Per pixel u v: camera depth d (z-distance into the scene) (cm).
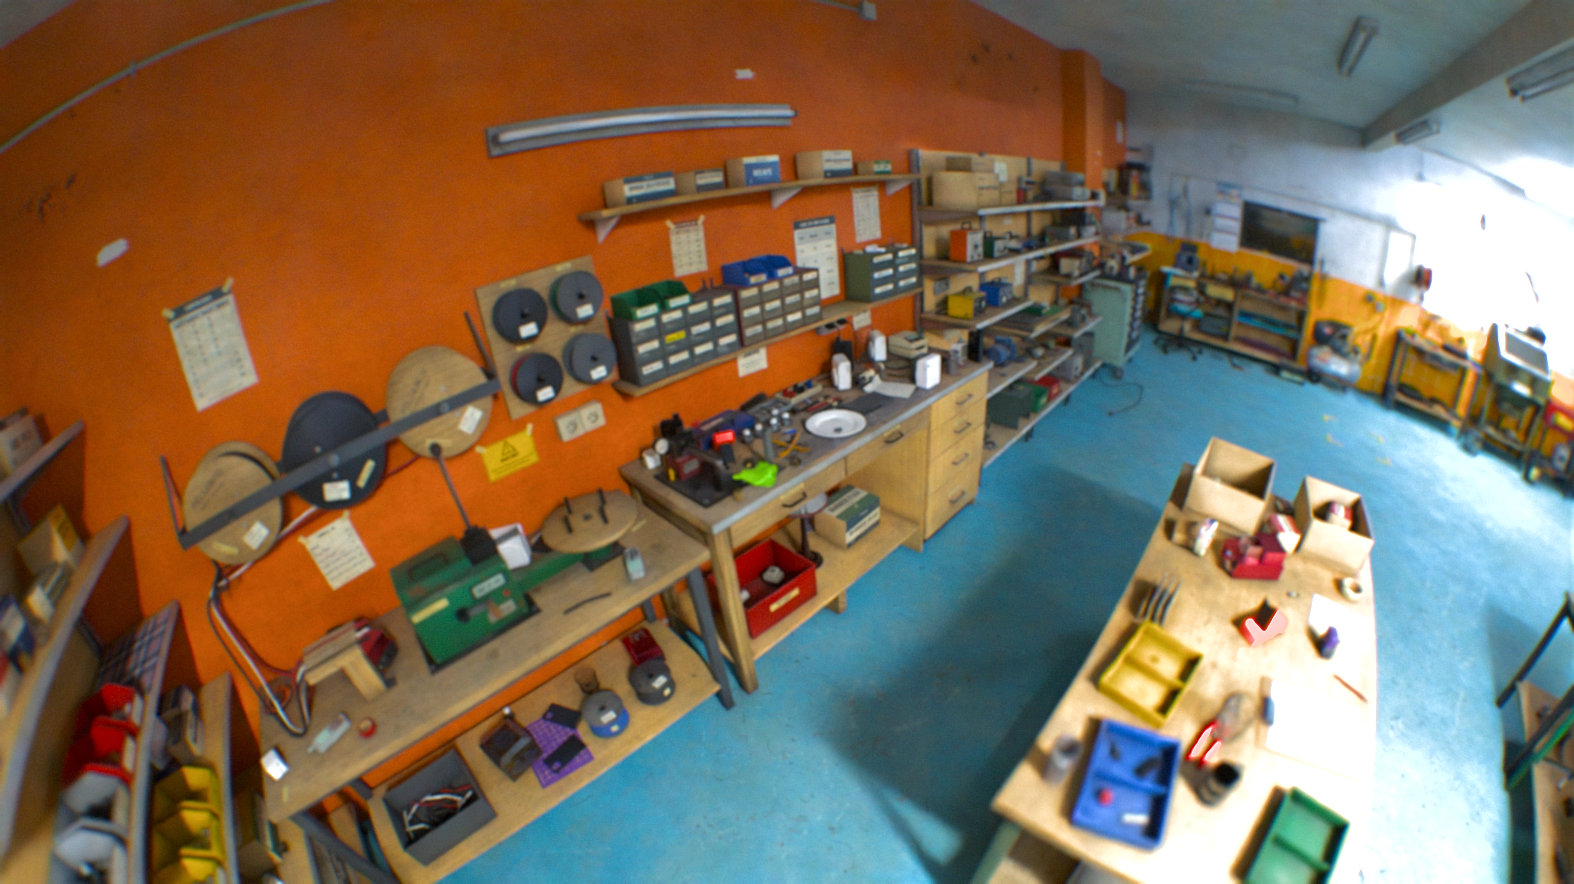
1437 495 249.5
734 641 199.9
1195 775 82.8
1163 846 72.8
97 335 61.8
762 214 211.5
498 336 153.2
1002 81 300.6
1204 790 76.8
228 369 96.8
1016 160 336.2
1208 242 511.4
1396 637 168.9
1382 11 85.5
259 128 79.6
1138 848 73.8
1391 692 146.6
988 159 252.1
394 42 95.6
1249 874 60.3
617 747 178.0
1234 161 439.7
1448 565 192.0
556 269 159.1
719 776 184.1
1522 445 247.6
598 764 171.8
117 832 33.0
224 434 100.3
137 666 69.5
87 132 37.8
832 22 195.2
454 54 109.6
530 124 133.0
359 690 122.4
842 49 205.1
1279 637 105.3
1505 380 238.2
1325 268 406.4
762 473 185.5
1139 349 529.3
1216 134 439.1
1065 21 268.4
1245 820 71.1
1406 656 157.6
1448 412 315.9
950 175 253.7
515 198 142.9
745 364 233.2
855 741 192.9
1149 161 516.6
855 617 248.4
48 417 52.9
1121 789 84.7
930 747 186.7
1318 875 54.9
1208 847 69.5
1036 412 367.6
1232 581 125.3
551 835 162.3
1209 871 65.5
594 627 146.9
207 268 83.5
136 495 81.0
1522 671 94.2
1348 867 53.0
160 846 51.1
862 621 245.8
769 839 161.7
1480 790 84.3
